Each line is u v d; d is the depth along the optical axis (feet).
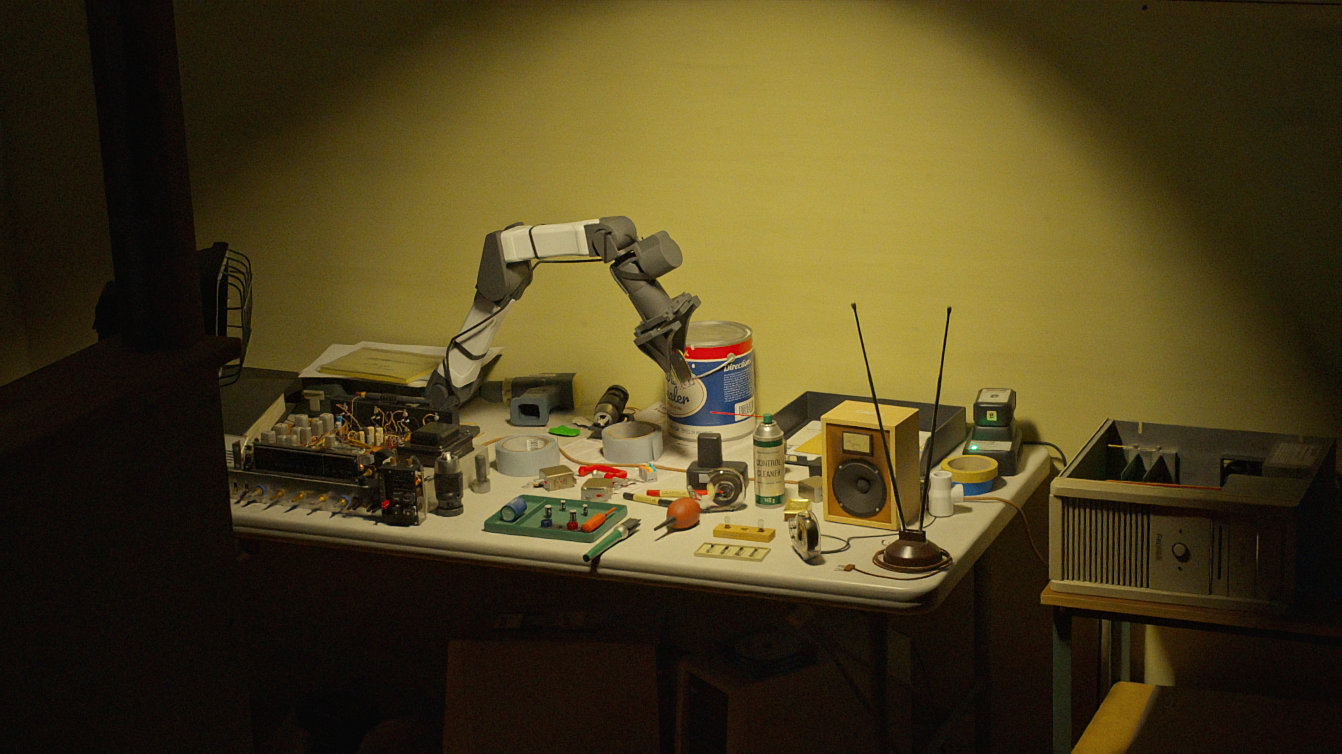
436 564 17.524
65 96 17.621
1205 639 15.518
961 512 14.390
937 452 15.183
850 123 15.467
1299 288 14.696
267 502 14.986
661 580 13.877
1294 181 14.535
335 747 17.006
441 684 17.724
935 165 15.334
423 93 16.537
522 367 16.826
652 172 16.067
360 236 17.023
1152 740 14.759
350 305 17.205
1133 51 14.681
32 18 17.545
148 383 7.999
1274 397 14.932
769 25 15.491
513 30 16.162
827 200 15.665
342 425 15.683
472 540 14.288
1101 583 14.005
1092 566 13.992
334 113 16.835
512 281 15.170
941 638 16.202
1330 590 13.949
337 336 17.314
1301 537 13.663
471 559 14.313
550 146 16.291
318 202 17.074
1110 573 13.964
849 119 15.463
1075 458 14.386
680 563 13.816
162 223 8.237
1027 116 15.030
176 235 8.245
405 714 17.914
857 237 15.657
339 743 17.031
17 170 17.953
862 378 15.908
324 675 18.091
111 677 8.033
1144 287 15.048
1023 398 15.535
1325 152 14.422
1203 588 13.781
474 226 16.667
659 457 15.483
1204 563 13.740
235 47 16.985
